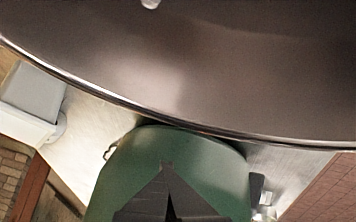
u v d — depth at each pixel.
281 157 0.903
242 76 0.191
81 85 0.180
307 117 0.176
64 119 1.009
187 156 0.832
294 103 0.181
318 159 0.862
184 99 0.188
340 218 4.363
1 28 0.162
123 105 0.185
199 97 0.189
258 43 0.196
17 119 0.799
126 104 0.184
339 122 0.169
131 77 0.187
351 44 0.180
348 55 0.179
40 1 0.173
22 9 0.168
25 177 4.125
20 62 0.821
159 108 0.186
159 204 0.191
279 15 0.199
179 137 0.858
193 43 0.197
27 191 4.061
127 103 0.184
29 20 0.170
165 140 0.856
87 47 0.182
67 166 1.473
